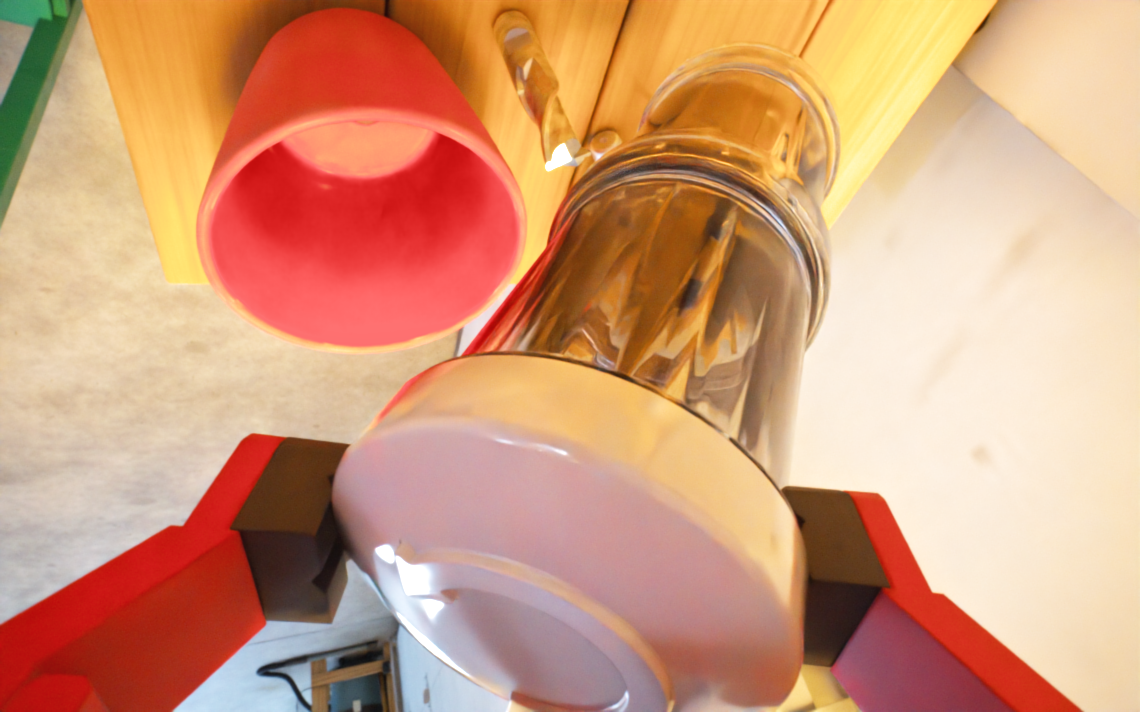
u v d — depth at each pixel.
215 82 0.247
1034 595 0.414
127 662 0.063
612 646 0.059
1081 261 0.380
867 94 0.345
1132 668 0.366
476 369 0.064
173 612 0.066
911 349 0.491
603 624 0.057
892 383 0.509
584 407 0.057
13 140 0.696
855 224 0.537
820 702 0.599
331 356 1.741
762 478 0.061
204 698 3.855
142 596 0.062
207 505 0.072
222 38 0.236
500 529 0.057
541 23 0.264
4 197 0.658
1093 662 0.384
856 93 0.342
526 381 0.060
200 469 1.985
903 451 0.502
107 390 1.606
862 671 0.078
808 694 0.554
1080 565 0.388
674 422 0.059
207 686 3.691
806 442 0.602
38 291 1.329
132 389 1.628
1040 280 0.402
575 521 0.055
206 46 0.236
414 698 3.155
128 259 1.327
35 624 0.058
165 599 0.064
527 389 0.059
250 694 4.064
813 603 0.076
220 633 0.073
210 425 1.829
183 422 1.785
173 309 1.462
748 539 0.056
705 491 0.055
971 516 0.451
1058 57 0.311
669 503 0.053
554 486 0.055
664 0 0.271
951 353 0.460
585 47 0.278
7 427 1.613
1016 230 0.414
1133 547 0.363
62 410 1.618
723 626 0.057
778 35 0.300
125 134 0.254
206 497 0.073
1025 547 0.417
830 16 0.300
